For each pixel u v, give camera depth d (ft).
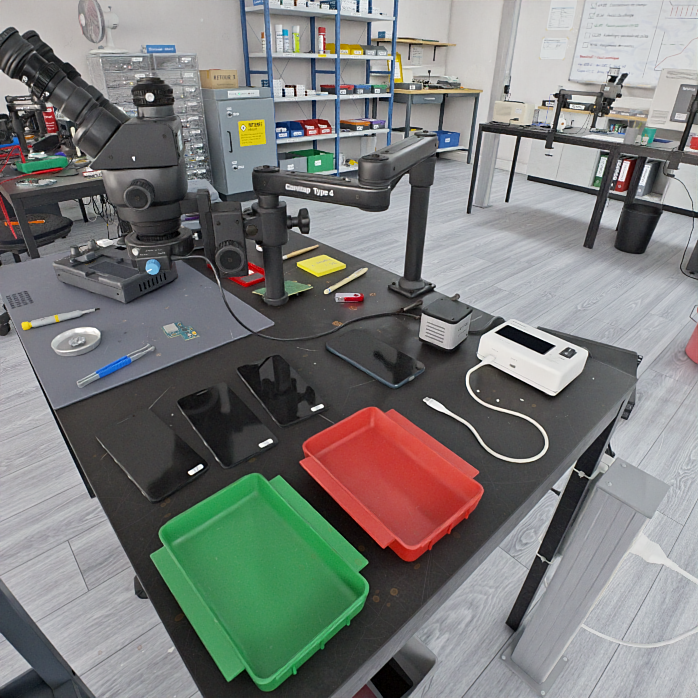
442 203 13.929
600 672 3.155
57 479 4.601
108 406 1.921
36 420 5.353
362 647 1.137
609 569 2.294
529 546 4.053
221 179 13.031
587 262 10.010
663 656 3.232
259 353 2.289
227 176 12.792
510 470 1.655
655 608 3.547
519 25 16.306
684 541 4.073
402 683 3.094
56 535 4.045
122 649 3.250
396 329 2.513
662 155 8.963
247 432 1.781
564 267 9.722
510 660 3.217
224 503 1.453
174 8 11.639
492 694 3.051
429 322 2.262
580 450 1.906
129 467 1.613
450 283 8.885
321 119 15.261
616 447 5.127
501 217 12.801
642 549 2.203
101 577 3.724
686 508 4.393
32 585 3.631
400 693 3.040
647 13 13.291
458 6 17.737
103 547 3.964
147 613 3.487
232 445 1.720
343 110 16.670
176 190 1.893
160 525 1.433
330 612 1.200
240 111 12.232
